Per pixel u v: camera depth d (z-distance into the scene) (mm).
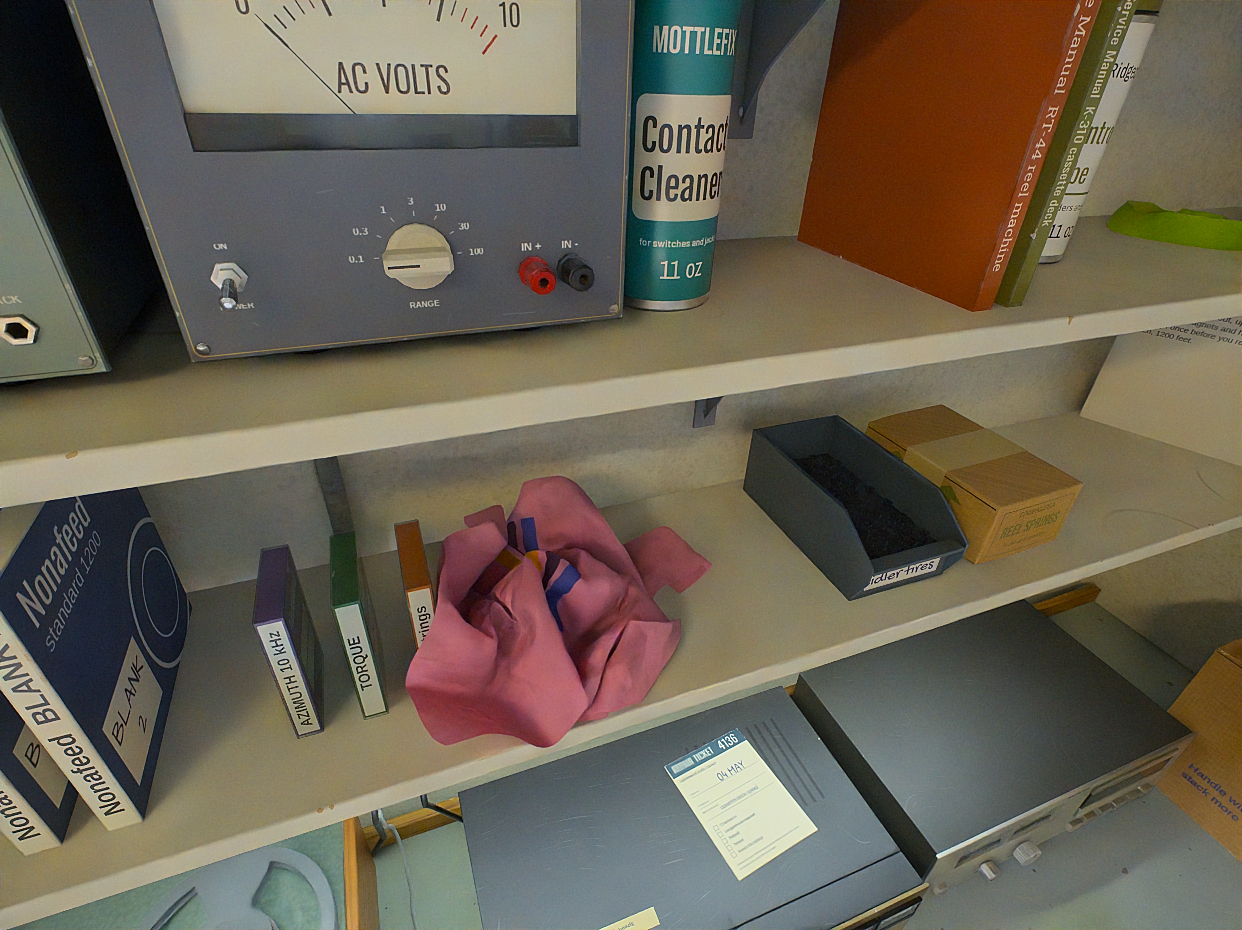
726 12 309
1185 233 575
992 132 368
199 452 249
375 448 275
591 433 630
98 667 355
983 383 811
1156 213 587
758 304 400
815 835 685
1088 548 618
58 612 326
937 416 691
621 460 662
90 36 210
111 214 305
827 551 562
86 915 582
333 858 630
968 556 593
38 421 251
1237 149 757
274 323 276
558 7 260
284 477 539
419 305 295
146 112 225
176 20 221
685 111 324
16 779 333
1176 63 656
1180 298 439
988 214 379
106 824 365
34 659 299
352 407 269
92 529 377
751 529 627
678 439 675
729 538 614
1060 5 322
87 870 351
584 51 265
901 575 554
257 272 264
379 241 274
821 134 498
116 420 254
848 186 481
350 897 600
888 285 443
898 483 608
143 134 228
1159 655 1079
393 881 750
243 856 611
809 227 530
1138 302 429
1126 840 816
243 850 377
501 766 426
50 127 257
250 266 262
